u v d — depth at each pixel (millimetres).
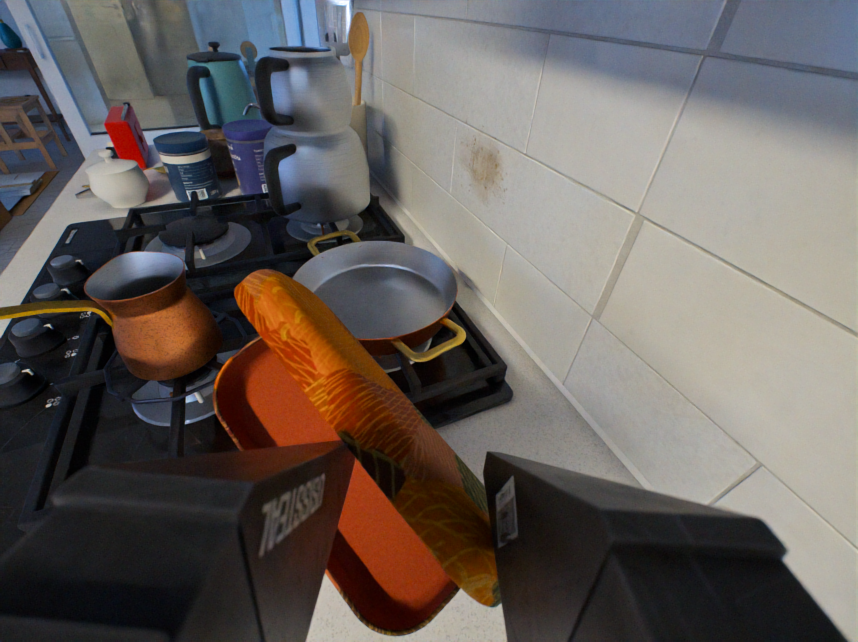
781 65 184
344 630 241
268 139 527
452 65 458
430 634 242
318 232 622
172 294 297
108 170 635
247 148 673
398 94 632
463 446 349
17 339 377
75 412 343
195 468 59
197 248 544
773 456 228
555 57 311
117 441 324
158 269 328
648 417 310
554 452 349
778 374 216
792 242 196
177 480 51
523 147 375
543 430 367
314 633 239
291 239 609
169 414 346
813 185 182
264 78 416
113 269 310
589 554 55
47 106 3674
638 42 246
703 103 219
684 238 249
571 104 308
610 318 324
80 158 3314
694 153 230
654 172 258
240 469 61
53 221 631
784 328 208
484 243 488
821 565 216
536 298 414
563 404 392
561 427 370
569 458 345
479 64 408
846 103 165
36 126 3727
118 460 311
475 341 448
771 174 197
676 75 229
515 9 340
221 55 794
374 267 481
